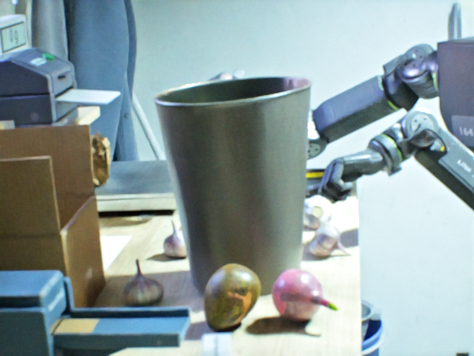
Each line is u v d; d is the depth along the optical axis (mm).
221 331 1421
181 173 1503
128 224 1986
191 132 1462
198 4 3196
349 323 1417
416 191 3265
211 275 1547
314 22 3173
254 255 1524
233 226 1505
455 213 3268
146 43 3242
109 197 2029
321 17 3167
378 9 3143
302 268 1663
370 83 2240
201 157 1472
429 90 2192
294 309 1406
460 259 3302
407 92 2209
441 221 3279
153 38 3236
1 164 1370
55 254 1406
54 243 1402
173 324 1252
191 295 1572
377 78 2235
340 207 2006
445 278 3322
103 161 2079
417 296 3346
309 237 1826
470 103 2070
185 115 1454
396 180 3263
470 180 1759
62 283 1285
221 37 3214
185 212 1533
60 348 1218
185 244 1577
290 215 1545
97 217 1608
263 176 1494
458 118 2100
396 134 1747
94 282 1567
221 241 1516
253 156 1479
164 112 1479
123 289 1618
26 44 2096
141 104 3289
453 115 2108
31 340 1200
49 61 1805
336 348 1335
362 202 3291
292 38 3192
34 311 1191
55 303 1250
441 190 3256
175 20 3215
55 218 1391
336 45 3183
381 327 3020
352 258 1694
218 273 1425
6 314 1195
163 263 1736
